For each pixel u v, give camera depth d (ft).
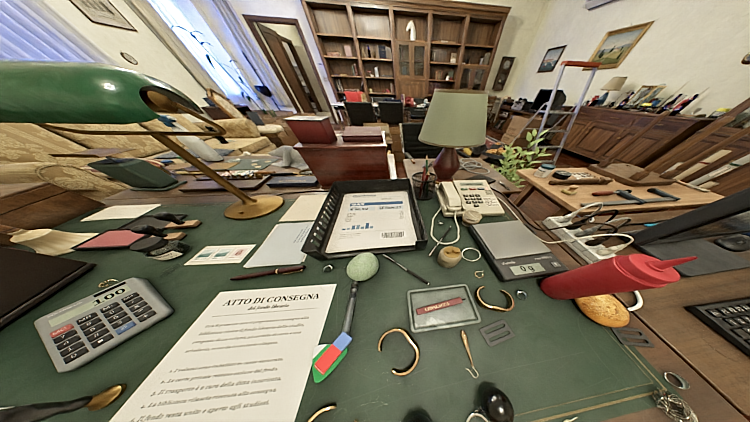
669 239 1.104
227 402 0.630
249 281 1.010
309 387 0.668
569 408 0.646
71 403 0.555
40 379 0.663
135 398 0.631
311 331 0.818
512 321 0.881
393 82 13.767
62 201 1.361
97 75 0.603
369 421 0.606
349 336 0.753
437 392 0.668
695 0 6.065
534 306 0.946
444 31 11.663
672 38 6.639
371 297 0.957
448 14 10.483
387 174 1.981
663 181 2.441
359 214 1.514
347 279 1.040
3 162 3.155
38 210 1.263
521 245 1.185
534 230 1.459
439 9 10.222
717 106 5.905
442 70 13.495
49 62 0.587
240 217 1.432
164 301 0.893
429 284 1.031
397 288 1.004
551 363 0.750
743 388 0.788
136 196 1.776
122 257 1.115
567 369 0.736
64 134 3.911
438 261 1.121
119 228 1.301
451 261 1.005
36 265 0.878
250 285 0.991
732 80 5.595
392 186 1.844
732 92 5.619
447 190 1.579
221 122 6.619
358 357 0.746
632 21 7.624
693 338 0.944
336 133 1.988
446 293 0.973
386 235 1.314
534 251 1.144
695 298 1.131
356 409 0.627
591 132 8.412
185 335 0.789
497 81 14.345
